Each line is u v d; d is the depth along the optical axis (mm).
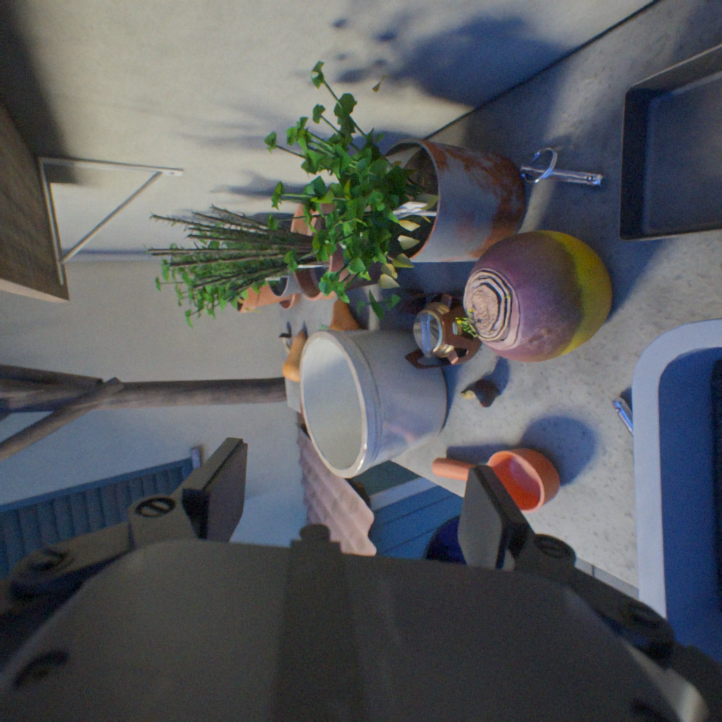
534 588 80
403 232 474
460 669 57
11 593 84
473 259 473
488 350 513
